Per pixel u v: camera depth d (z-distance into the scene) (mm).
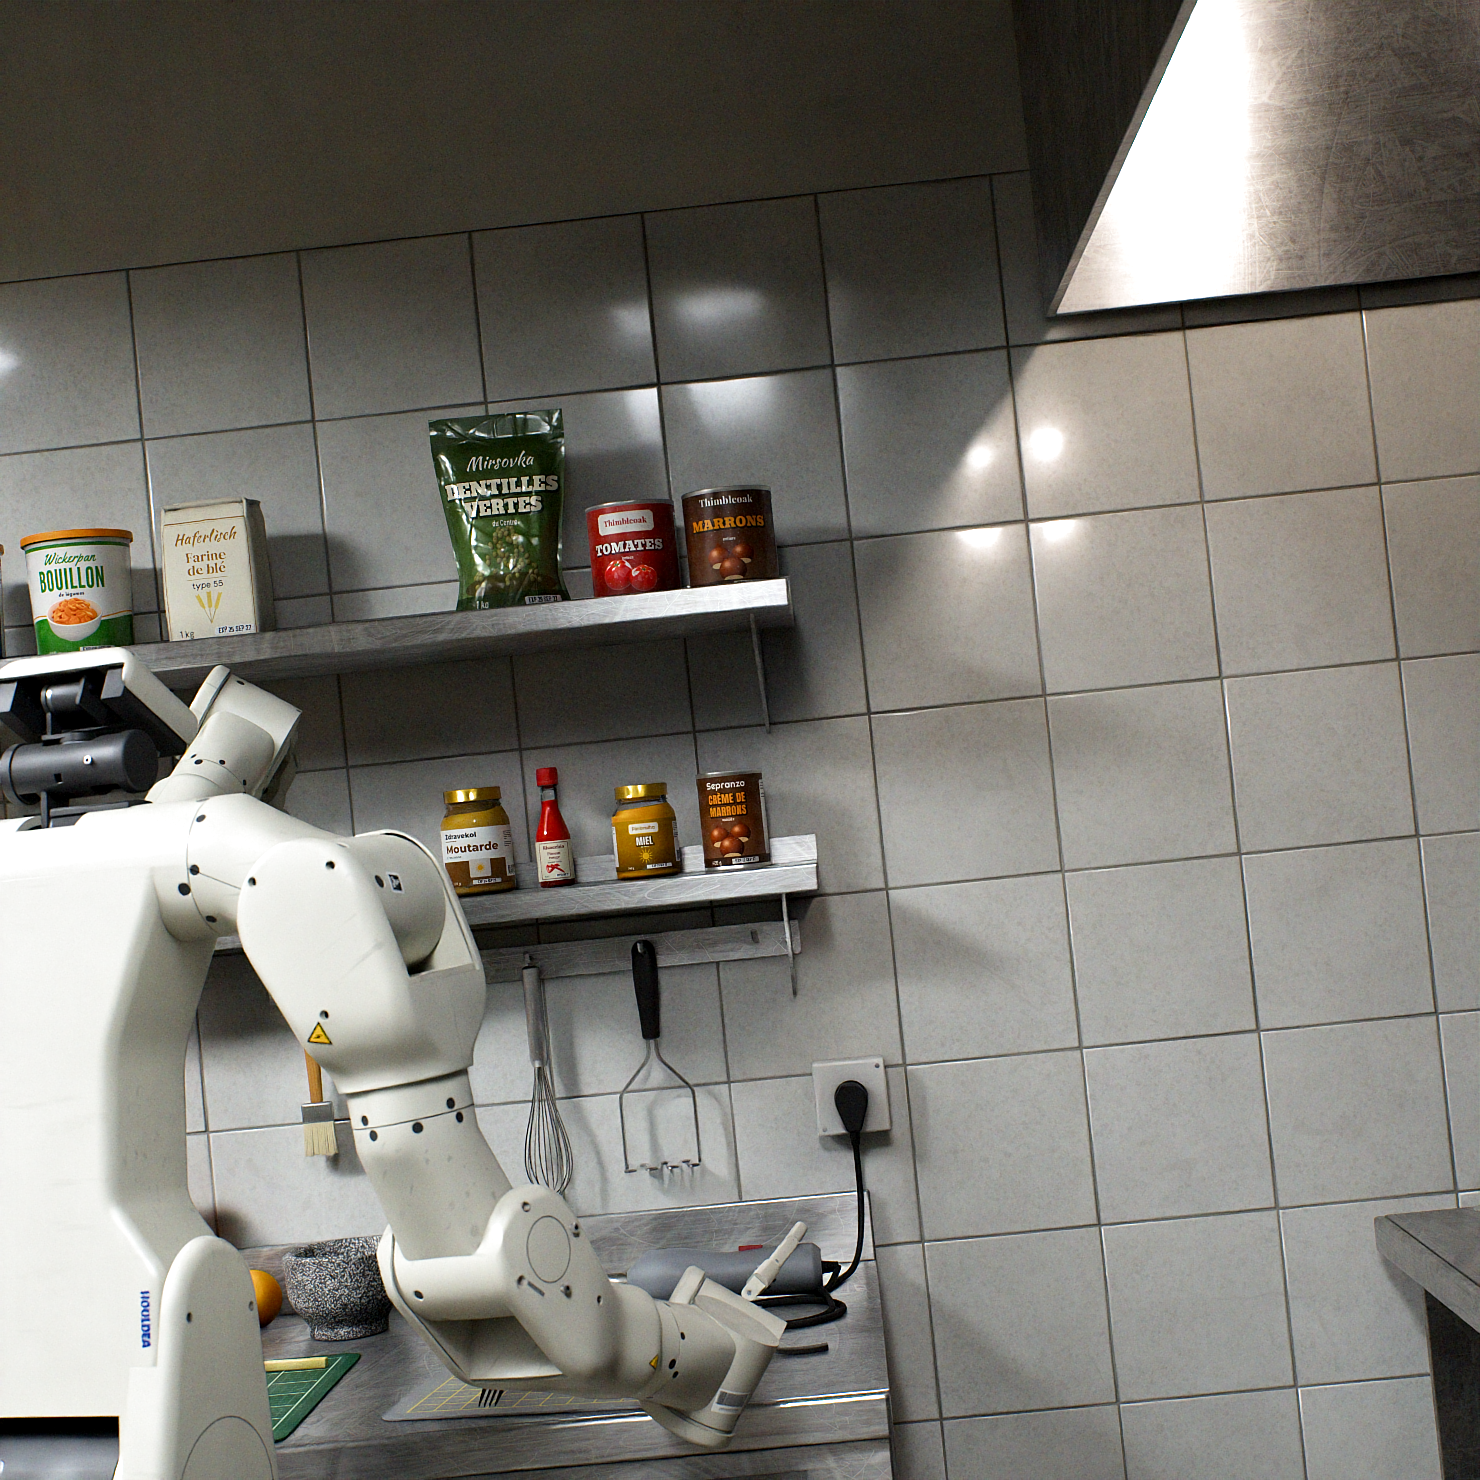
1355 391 2814
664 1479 2189
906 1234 2809
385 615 2852
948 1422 2802
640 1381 1812
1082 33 2232
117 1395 1692
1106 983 2808
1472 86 2776
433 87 2866
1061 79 2421
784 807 2828
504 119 2862
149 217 2876
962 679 2823
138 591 2865
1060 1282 2801
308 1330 2713
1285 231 2780
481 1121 2832
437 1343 1763
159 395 2870
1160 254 2785
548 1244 1716
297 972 1672
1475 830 2797
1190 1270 2795
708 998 2825
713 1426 1912
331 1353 2575
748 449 2840
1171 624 2815
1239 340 2821
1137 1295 2797
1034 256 2833
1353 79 2782
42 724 1854
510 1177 2829
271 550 2860
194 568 2727
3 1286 1735
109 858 1746
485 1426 2188
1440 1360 2735
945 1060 2814
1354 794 2802
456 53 2866
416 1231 1712
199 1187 2843
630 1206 2823
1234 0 2789
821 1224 2795
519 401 2853
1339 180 2779
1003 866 2816
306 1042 1677
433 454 2748
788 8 2852
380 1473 2176
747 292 2846
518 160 2860
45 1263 1725
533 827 2839
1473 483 2806
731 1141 2820
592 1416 2184
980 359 2832
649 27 2858
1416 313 2814
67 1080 1735
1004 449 2828
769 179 2848
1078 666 2818
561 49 2862
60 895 1755
